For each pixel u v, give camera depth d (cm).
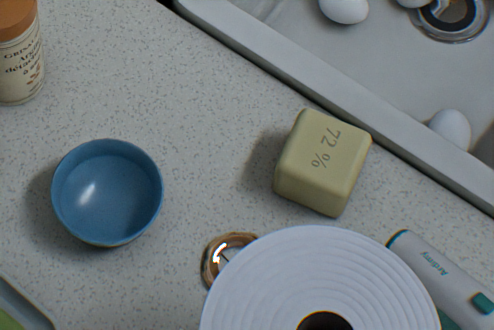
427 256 98.8
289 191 105.6
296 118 106.0
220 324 81.8
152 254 105.4
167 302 103.4
